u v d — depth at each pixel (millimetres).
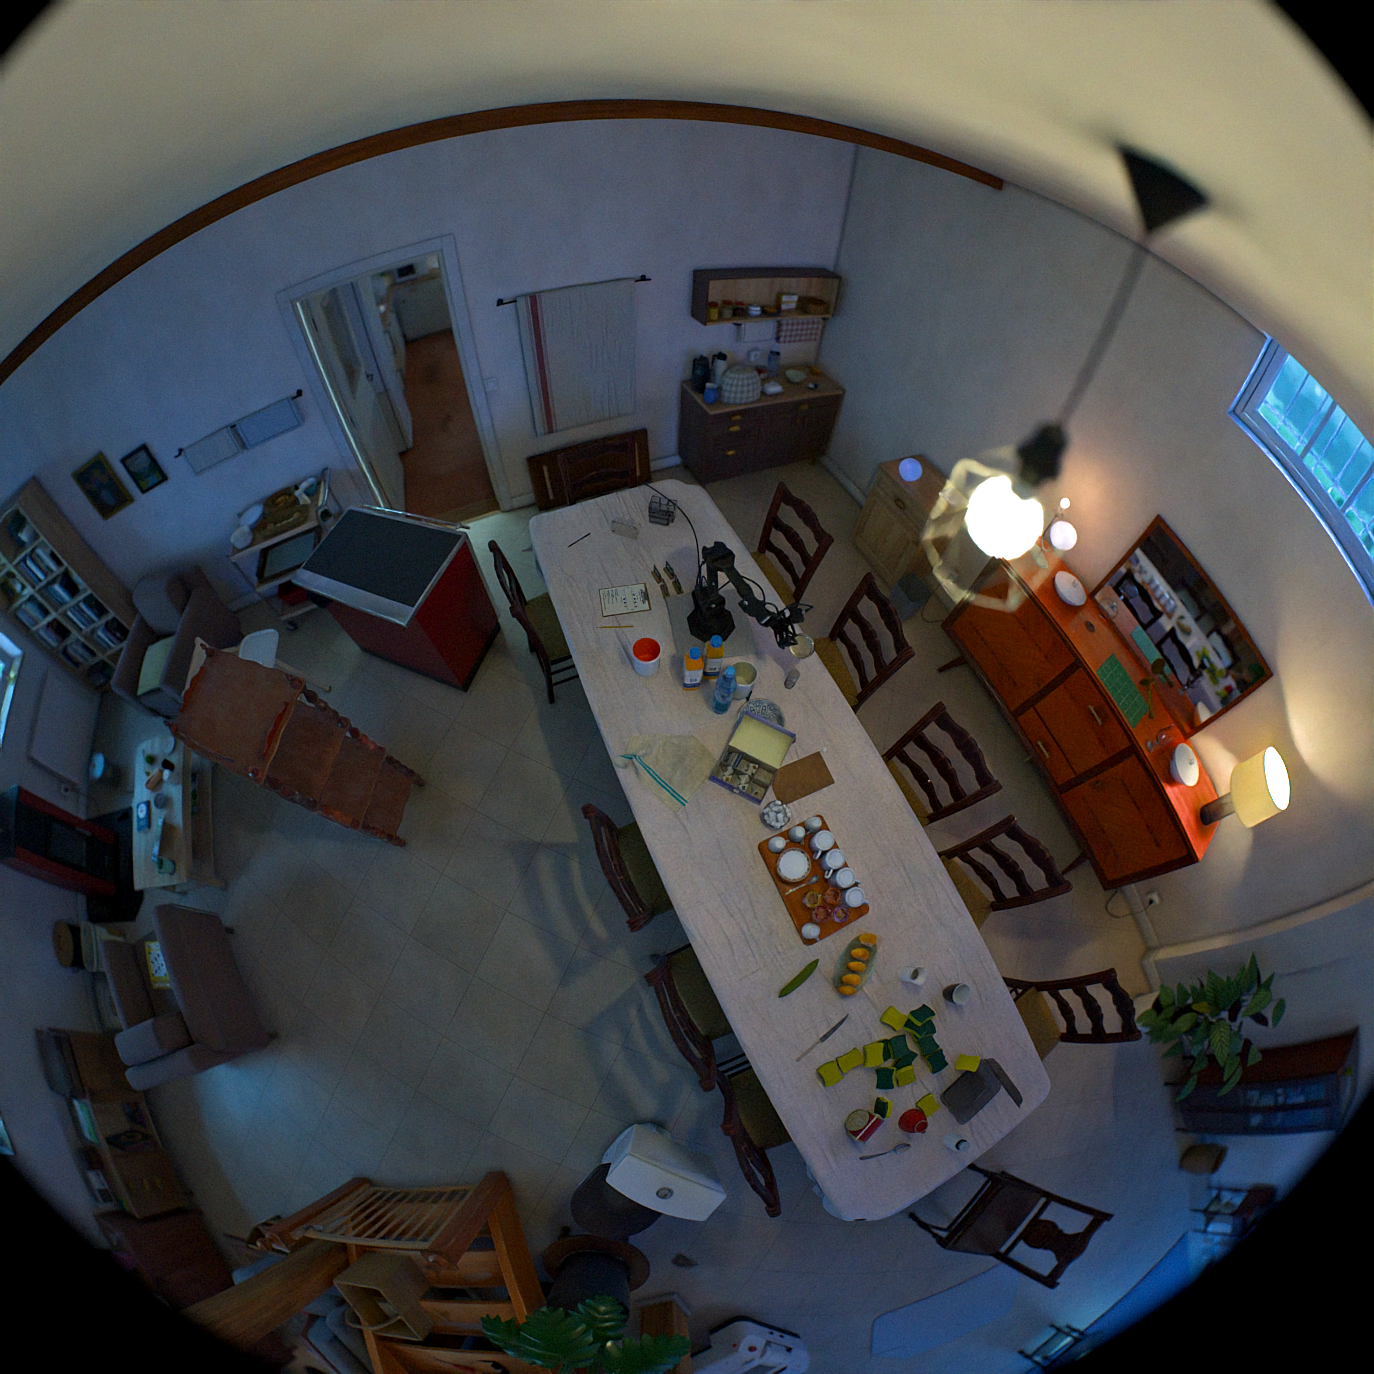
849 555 3507
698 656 1824
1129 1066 1143
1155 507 1548
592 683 2009
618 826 2384
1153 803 1446
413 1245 526
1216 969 998
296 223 1527
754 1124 1184
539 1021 1762
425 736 2622
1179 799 1338
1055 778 2096
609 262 2500
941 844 2281
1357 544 549
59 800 1590
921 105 406
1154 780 1442
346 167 1438
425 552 2326
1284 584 919
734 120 1149
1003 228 1696
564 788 2494
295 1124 1100
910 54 193
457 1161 1205
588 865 2257
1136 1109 889
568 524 2557
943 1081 1034
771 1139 1133
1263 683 1057
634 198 2213
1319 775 692
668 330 3036
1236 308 686
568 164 1923
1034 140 333
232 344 1798
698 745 1873
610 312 2705
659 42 287
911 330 2662
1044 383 1939
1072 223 1324
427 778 2475
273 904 1907
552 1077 1585
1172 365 1206
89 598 2009
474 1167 1198
